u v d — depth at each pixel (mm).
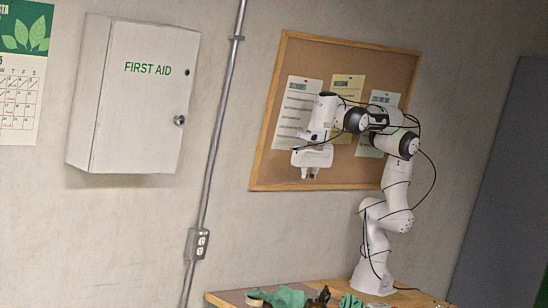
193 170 3337
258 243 3723
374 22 3676
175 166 3064
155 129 2948
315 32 3479
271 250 3793
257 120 3454
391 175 3798
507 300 4602
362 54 3683
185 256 3457
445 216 4568
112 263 3252
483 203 4653
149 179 3217
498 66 4373
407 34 3840
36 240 2999
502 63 4385
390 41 3785
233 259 3661
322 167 3509
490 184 4616
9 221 2903
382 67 3795
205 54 3168
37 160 2886
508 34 4326
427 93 4086
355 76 3704
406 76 3922
